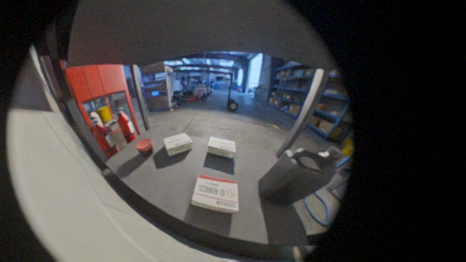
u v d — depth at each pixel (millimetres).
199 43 223
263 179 255
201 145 557
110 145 599
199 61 12986
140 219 209
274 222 144
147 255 58
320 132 684
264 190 221
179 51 299
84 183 113
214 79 17850
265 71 3722
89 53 136
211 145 459
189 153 503
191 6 70
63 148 119
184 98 2445
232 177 342
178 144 486
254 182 296
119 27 94
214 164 419
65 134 207
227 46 219
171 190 323
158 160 469
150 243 89
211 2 57
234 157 442
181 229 307
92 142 365
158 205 270
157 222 336
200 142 585
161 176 382
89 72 402
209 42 210
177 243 154
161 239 134
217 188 260
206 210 245
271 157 391
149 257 56
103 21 63
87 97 457
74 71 304
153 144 598
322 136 679
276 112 1984
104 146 559
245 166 379
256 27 86
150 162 458
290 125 1160
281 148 354
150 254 60
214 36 168
